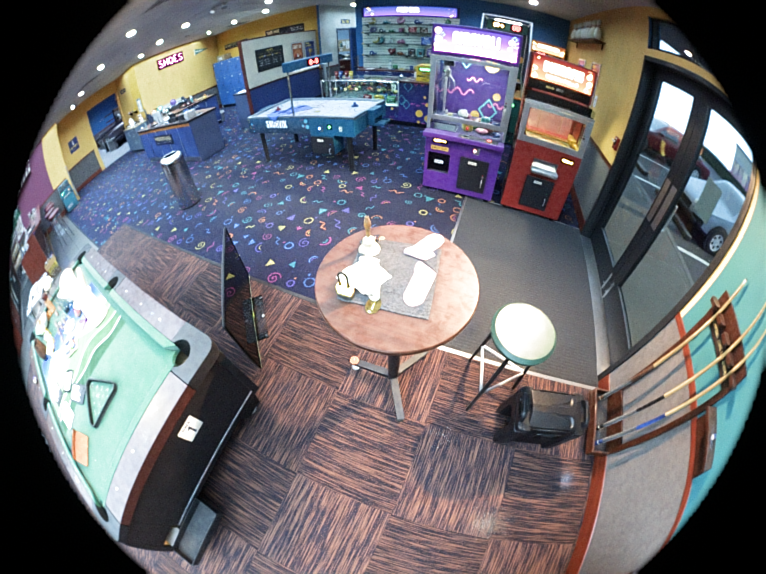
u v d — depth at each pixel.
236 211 3.116
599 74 2.403
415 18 4.721
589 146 2.866
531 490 1.260
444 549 1.067
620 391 1.358
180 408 0.892
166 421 0.813
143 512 0.597
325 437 1.532
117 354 1.010
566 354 1.875
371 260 0.998
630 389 1.273
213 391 1.116
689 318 0.904
